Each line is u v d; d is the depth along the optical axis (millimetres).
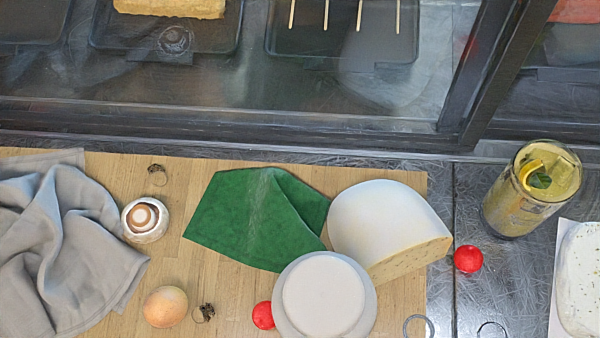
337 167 746
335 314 477
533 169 558
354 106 777
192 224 725
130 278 692
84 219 703
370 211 620
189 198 740
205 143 762
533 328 668
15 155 772
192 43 816
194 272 707
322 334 473
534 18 480
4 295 677
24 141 780
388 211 615
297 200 723
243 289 697
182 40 819
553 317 671
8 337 683
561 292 664
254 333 679
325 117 773
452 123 722
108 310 693
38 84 810
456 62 793
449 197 727
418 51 774
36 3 852
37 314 680
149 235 693
